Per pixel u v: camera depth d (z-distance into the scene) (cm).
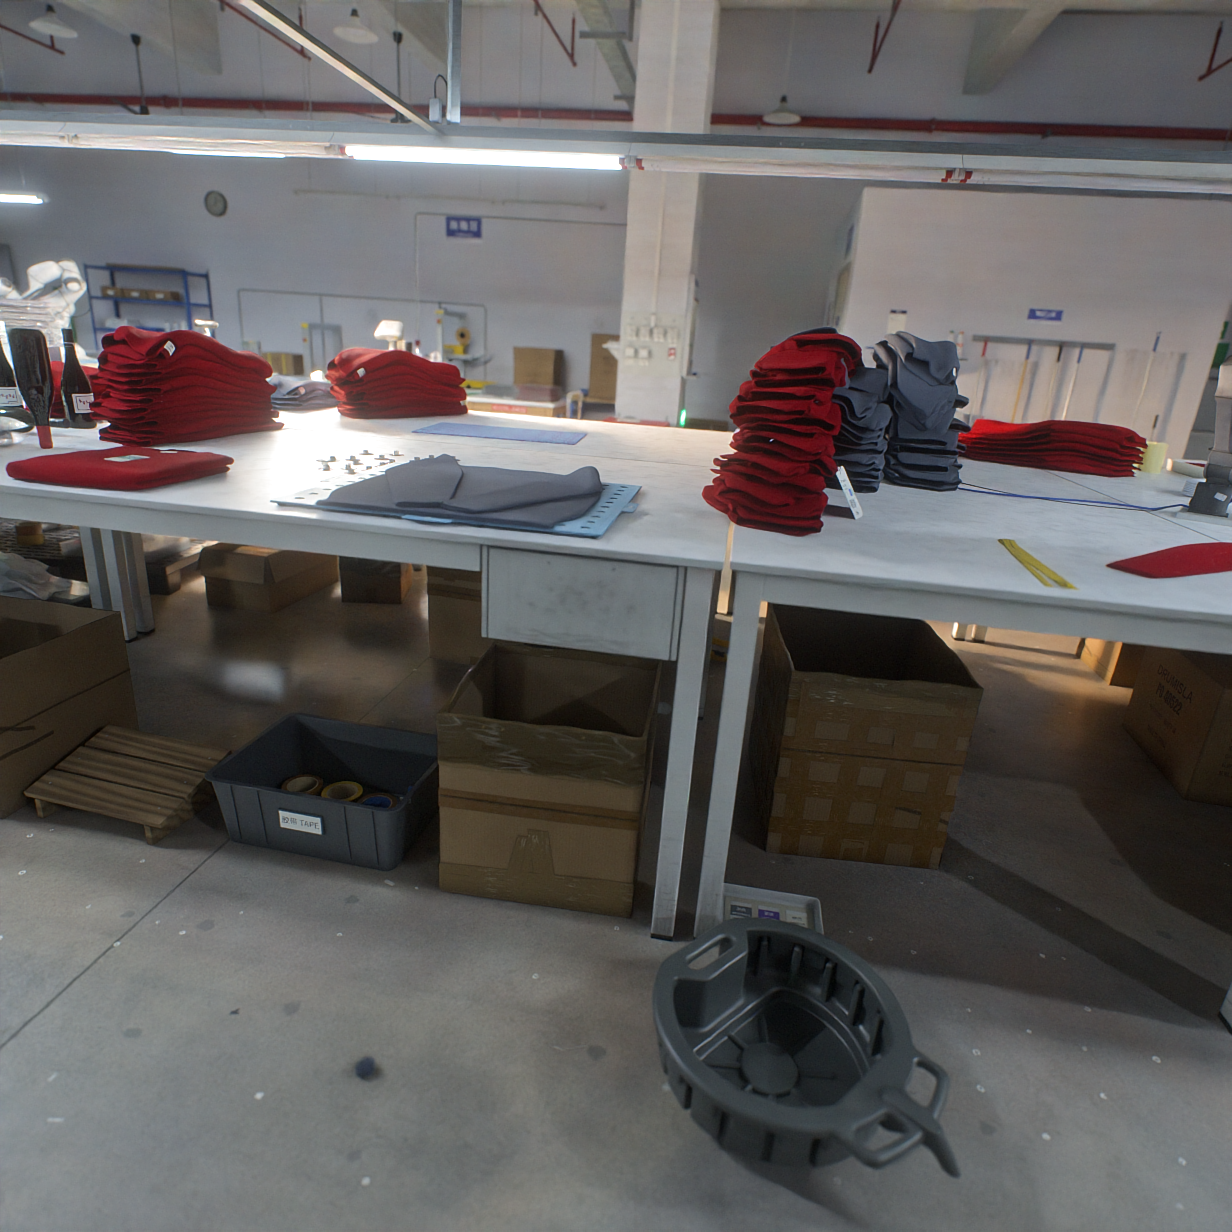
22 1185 116.7
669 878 168.2
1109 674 336.8
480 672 197.3
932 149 283.4
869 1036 148.1
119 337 220.3
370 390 316.4
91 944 161.7
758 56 863.7
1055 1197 125.4
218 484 176.5
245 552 362.6
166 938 164.6
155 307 1070.5
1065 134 826.4
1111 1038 156.4
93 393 260.4
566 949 169.3
